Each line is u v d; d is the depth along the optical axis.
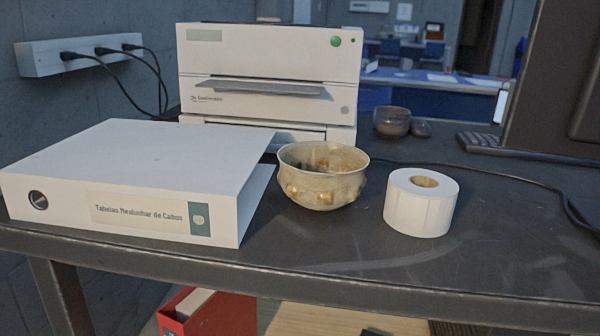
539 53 0.471
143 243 0.457
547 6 0.444
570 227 0.536
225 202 0.434
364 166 0.545
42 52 0.720
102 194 0.452
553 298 0.388
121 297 1.190
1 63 0.677
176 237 0.464
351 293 0.419
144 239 0.466
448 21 7.655
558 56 0.466
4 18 0.670
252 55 0.700
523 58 0.488
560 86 0.481
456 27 7.675
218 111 0.756
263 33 0.680
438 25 7.317
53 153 0.530
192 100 0.755
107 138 0.602
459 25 7.725
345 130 0.725
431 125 1.048
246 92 0.731
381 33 7.931
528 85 0.492
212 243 0.460
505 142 0.536
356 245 0.476
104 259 0.461
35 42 0.715
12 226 0.475
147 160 0.520
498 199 0.618
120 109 1.095
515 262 0.450
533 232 0.519
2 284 0.725
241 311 0.937
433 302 0.406
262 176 0.660
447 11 7.580
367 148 0.834
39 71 0.719
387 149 0.834
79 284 0.628
